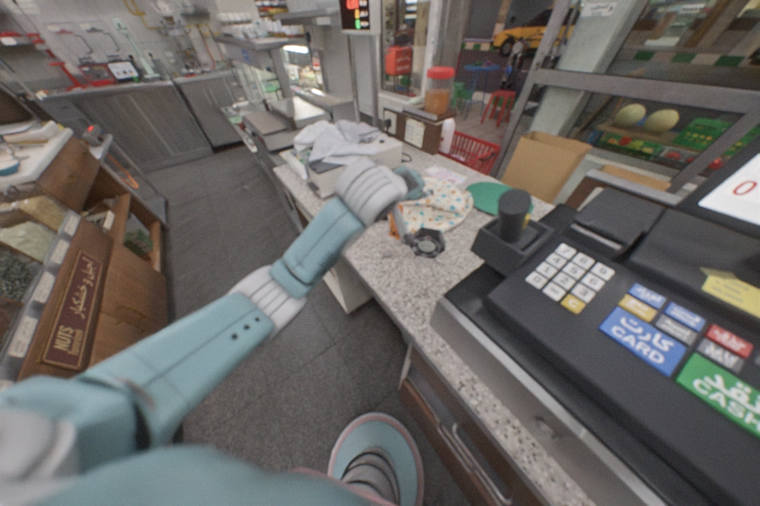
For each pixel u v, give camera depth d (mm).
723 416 209
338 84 1268
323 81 1345
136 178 2811
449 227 597
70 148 1340
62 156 1239
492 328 316
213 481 76
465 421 408
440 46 1997
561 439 260
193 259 1795
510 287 320
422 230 500
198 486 72
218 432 1028
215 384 170
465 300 348
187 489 70
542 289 309
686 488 206
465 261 535
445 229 591
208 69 2718
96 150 1663
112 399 117
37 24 2204
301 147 828
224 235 1985
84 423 108
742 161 251
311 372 1186
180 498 66
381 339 1292
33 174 989
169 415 138
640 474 213
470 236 593
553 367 279
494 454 365
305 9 3286
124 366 137
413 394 726
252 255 1800
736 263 282
